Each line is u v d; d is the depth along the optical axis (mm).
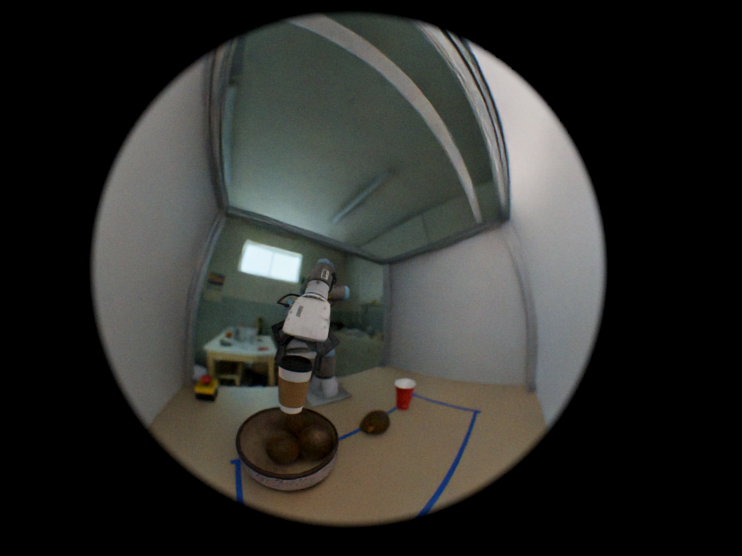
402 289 908
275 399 356
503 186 265
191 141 129
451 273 648
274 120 731
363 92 563
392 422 276
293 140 957
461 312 556
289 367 186
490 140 158
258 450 117
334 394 442
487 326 429
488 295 460
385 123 801
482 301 479
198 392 198
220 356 777
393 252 2241
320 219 2216
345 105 674
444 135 219
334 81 482
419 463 110
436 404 322
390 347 860
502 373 295
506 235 401
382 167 1261
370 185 1492
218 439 103
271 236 2531
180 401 135
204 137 160
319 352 242
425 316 722
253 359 946
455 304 593
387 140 958
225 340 1021
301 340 286
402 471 99
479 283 509
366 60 91
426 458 118
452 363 508
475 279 530
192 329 304
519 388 193
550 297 149
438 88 409
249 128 738
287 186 1523
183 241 255
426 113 180
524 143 82
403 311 858
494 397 229
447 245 694
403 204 1776
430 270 763
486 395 262
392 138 930
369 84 498
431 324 677
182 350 250
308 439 146
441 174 1197
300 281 2706
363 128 868
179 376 198
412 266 880
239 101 471
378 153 1104
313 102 636
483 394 275
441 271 701
